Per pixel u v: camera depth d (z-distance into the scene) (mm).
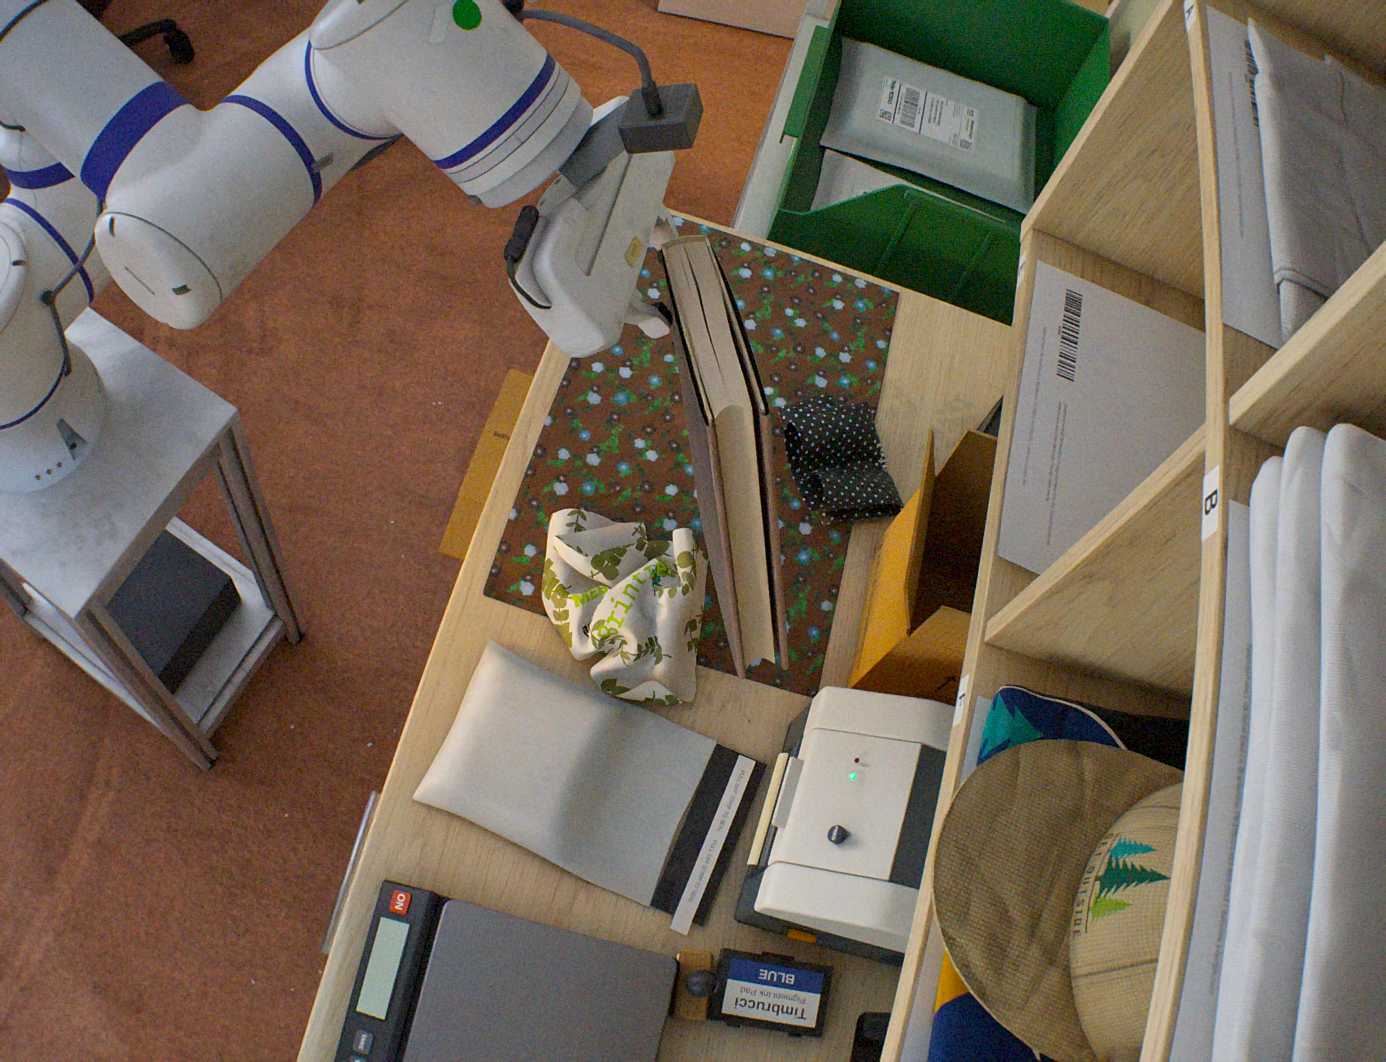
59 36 615
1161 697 591
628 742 1042
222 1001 1643
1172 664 555
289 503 2038
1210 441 389
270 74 691
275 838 1782
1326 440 346
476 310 2285
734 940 985
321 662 1927
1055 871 494
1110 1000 450
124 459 1217
